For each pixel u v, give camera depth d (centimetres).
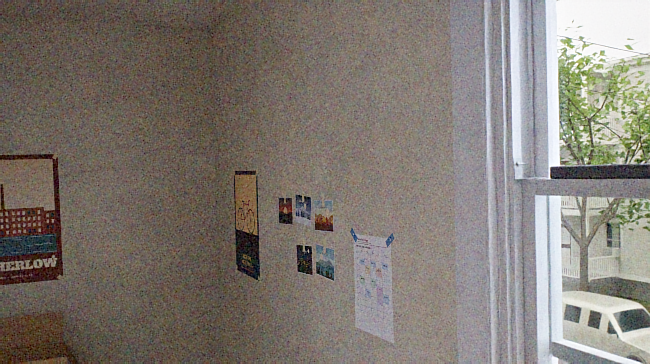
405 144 152.9
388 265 162.4
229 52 293.4
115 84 304.8
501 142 120.9
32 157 289.3
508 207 120.8
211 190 325.7
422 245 147.5
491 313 122.6
